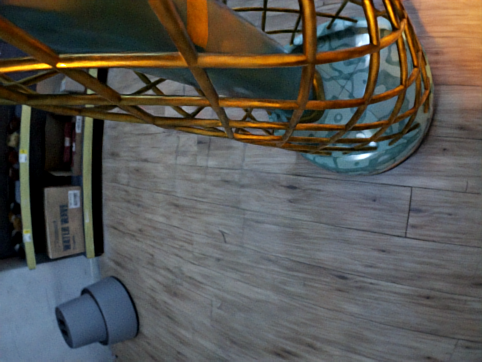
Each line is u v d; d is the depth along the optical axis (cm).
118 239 148.3
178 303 120.2
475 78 52.8
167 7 9.9
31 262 119.4
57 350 139.3
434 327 60.3
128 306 139.8
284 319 88.2
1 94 14.1
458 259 57.6
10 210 130.4
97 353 165.2
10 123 119.4
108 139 149.9
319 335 80.8
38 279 132.7
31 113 136.1
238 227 97.7
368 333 71.5
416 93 36.0
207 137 104.3
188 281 114.9
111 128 147.5
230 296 101.5
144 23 21.6
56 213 132.8
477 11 49.3
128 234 141.2
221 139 100.3
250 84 37.3
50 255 130.6
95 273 164.8
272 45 41.3
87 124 140.1
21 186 114.4
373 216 70.9
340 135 36.0
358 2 43.3
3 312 112.1
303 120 59.4
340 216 76.5
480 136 53.6
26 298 125.4
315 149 48.2
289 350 87.4
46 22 15.5
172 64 14.1
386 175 68.5
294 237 85.2
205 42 28.0
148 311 136.0
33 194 142.5
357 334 73.5
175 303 121.5
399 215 66.8
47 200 128.1
